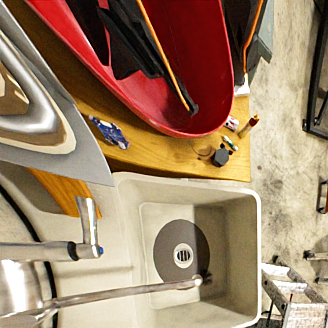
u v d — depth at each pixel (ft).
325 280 7.031
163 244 2.776
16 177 1.479
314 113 5.928
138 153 1.578
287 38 5.380
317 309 3.876
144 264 2.636
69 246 1.076
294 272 5.156
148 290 1.298
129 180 1.701
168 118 1.648
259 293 2.594
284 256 6.369
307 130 6.031
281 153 5.714
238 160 2.031
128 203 1.952
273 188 5.736
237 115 1.961
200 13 1.489
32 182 1.493
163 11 1.584
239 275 3.020
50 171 0.747
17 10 1.436
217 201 2.703
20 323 0.991
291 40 5.444
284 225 6.174
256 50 1.637
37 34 1.446
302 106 5.890
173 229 2.819
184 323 2.495
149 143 1.607
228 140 1.902
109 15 1.039
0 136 0.671
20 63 0.534
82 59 1.129
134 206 2.267
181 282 1.401
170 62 1.659
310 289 4.562
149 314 2.598
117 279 1.715
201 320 2.579
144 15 0.967
